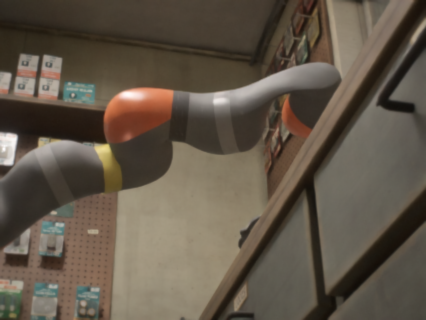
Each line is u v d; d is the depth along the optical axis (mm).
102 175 1601
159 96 1568
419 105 649
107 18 3434
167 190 3168
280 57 3172
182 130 1556
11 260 2832
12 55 3365
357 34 2684
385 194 696
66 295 2806
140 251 2988
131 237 3012
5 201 1598
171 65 3540
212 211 3162
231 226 3143
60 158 1560
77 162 1570
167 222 3086
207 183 3231
